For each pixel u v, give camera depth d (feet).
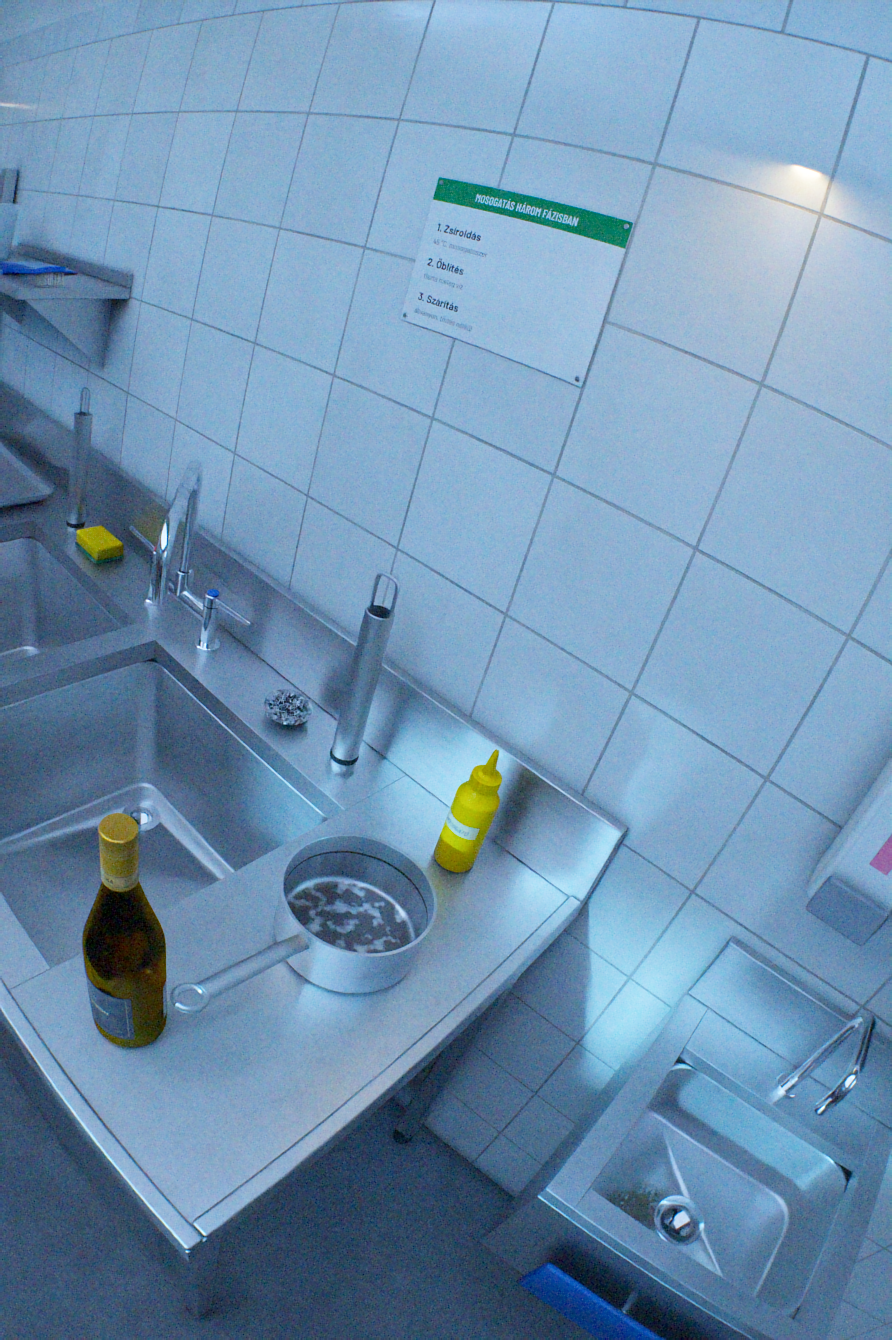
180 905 2.770
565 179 2.532
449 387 3.147
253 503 4.160
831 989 2.677
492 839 3.594
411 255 3.071
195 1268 2.217
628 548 2.834
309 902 2.954
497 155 2.668
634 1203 2.583
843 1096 2.038
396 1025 2.577
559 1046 3.766
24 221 5.329
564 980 3.616
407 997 2.699
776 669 2.572
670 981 3.200
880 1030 2.553
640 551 2.806
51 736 3.935
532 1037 3.879
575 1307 2.116
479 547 3.275
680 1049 2.804
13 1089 4.115
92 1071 2.060
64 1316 2.919
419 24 2.656
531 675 3.278
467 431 3.152
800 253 2.099
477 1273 3.896
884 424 2.101
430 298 3.067
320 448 3.721
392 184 3.018
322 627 3.952
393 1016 2.608
